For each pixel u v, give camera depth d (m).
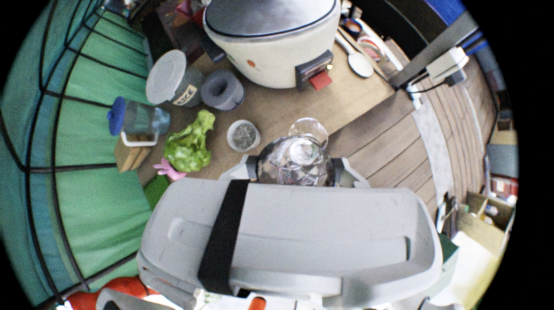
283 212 0.080
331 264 0.054
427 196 0.611
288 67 0.230
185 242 0.073
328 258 0.057
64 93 0.268
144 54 1.127
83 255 0.224
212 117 0.375
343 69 0.305
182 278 0.055
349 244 0.059
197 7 0.518
